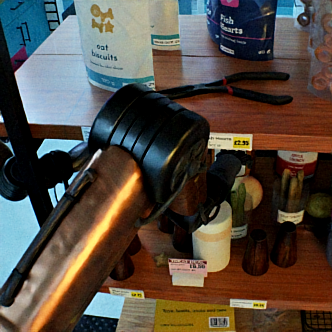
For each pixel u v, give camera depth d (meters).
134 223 0.410
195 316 1.127
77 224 0.380
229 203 0.918
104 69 0.671
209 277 0.865
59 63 0.792
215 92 0.684
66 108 0.663
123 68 0.660
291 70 0.737
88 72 0.717
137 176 0.392
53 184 0.800
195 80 0.718
